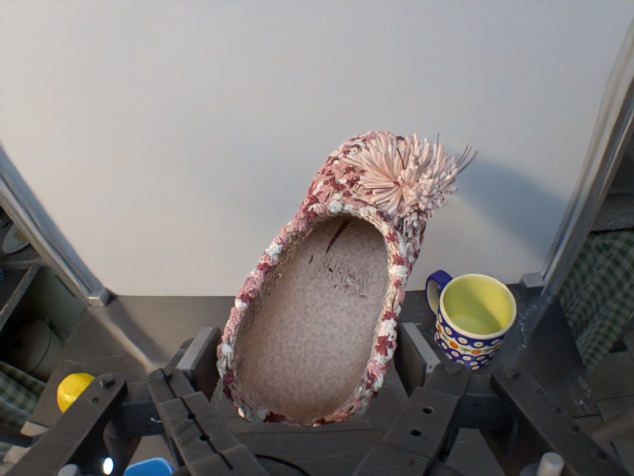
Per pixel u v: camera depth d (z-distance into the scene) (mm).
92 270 561
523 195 376
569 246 387
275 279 175
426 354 115
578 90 278
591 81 269
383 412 392
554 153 332
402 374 133
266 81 313
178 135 360
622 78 252
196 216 446
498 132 325
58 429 68
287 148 364
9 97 325
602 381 1093
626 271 687
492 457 324
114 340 531
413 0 249
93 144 373
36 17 263
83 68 303
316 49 288
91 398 83
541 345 410
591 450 59
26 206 447
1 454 683
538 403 79
